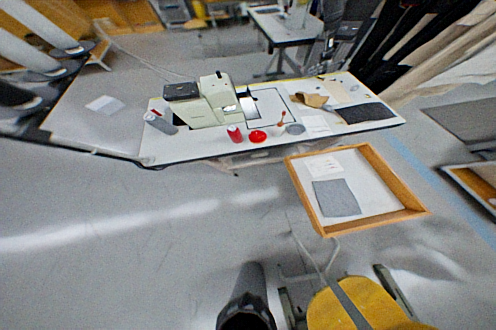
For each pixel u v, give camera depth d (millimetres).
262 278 727
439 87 737
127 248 925
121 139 1417
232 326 559
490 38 461
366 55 996
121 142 1397
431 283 794
